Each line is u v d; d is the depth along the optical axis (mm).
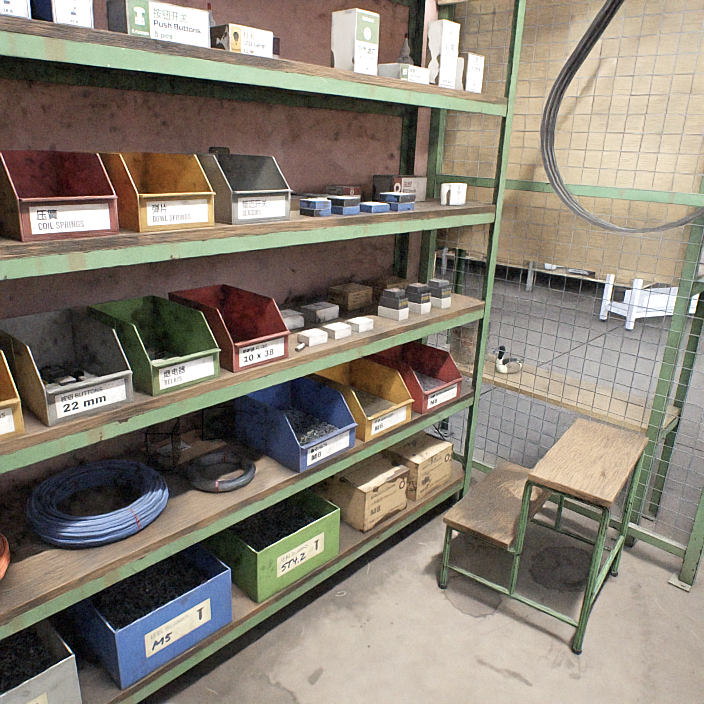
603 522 1402
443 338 4073
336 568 1659
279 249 1716
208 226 1098
